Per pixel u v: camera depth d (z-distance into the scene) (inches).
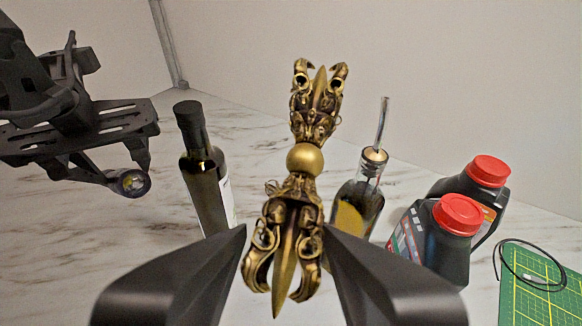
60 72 10.31
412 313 2.49
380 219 21.13
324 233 5.07
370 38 21.78
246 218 20.65
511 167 22.06
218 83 34.58
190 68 35.69
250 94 32.74
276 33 25.94
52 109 8.59
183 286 2.71
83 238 18.69
